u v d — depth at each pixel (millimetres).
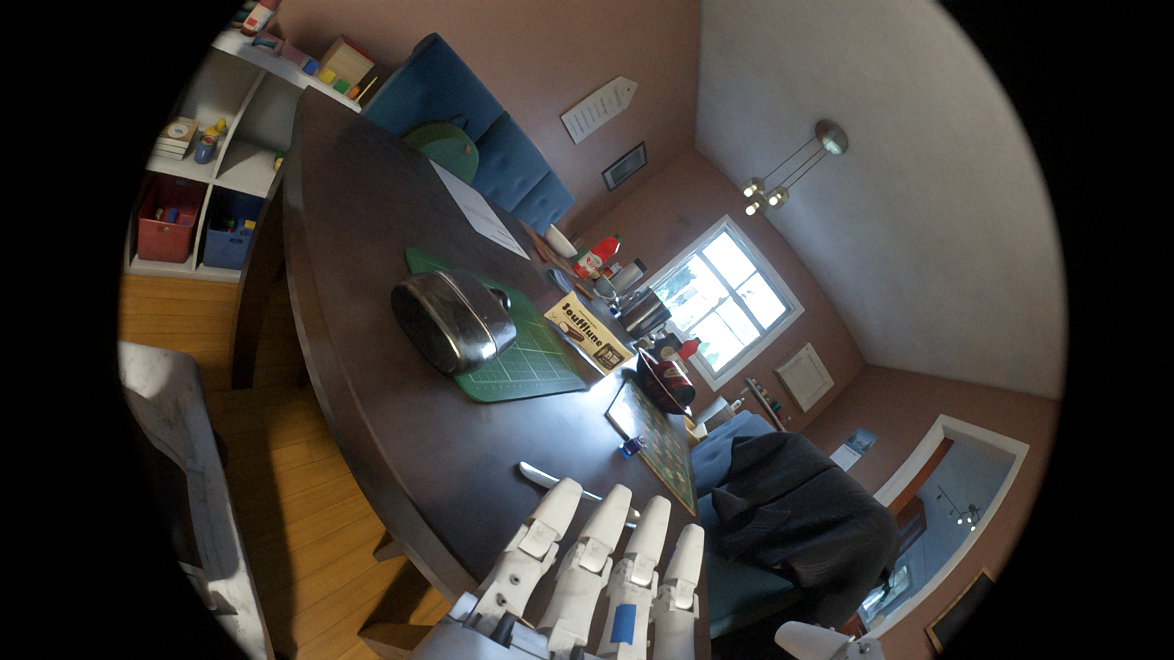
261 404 433
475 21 638
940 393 1054
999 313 434
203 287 318
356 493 566
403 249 245
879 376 1926
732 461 675
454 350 175
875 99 630
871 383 1976
